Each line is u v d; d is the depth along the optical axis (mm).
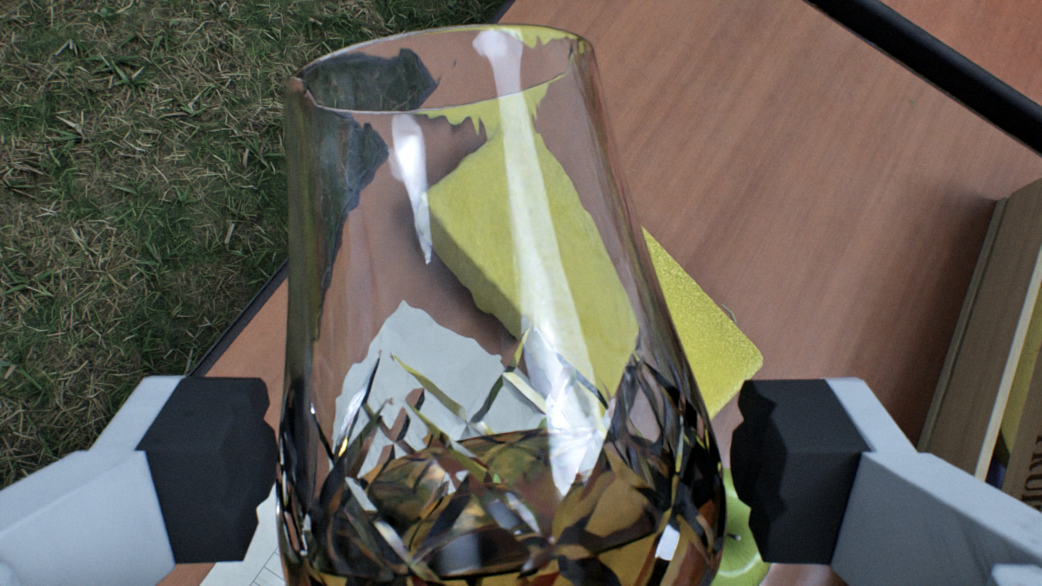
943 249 551
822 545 93
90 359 1107
